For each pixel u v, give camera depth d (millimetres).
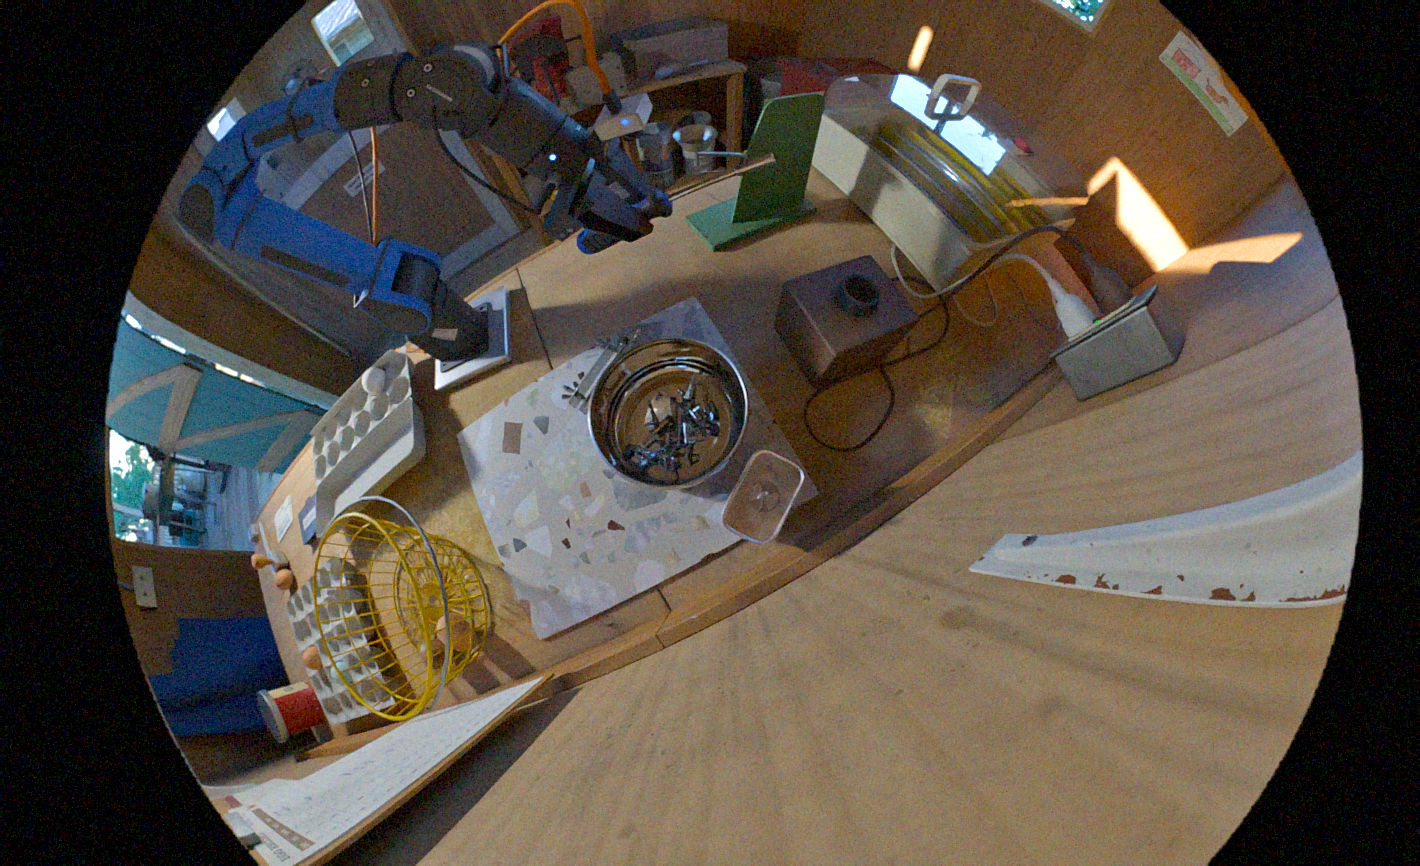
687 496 382
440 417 398
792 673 137
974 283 451
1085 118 405
